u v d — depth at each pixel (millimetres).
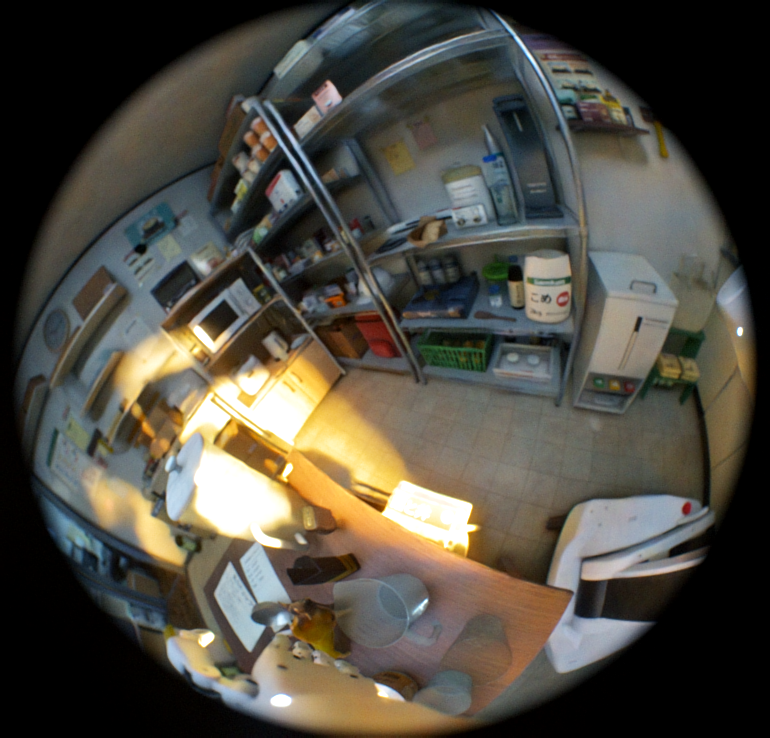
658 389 515
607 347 500
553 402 889
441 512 419
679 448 285
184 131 345
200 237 1073
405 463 1069
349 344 1606
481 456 911
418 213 933
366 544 278
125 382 780
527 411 939
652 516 157
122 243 566
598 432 656
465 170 641
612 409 638
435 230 613
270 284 1469
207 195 916
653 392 533
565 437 746
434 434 1116
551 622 77
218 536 1116
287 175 669
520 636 83
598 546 226
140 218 615
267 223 1070
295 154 694
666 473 293
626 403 572
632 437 521
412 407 1313
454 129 497
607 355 518
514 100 191
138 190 444
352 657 120
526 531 579
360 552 270
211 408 1041
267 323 1682
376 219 1075
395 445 1176
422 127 540
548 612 92
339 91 428
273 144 503
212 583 259
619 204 331
